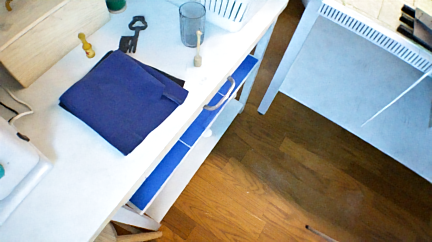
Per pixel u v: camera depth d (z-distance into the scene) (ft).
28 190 1.320
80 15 1.832
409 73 4.577
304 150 4.386
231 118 4.125
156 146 1.595
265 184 4.021
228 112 4.179
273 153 4.308
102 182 1.450
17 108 1.641
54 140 1.552
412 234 3.729
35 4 1.601
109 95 1.695
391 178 4.234
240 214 3.753
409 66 4.683
